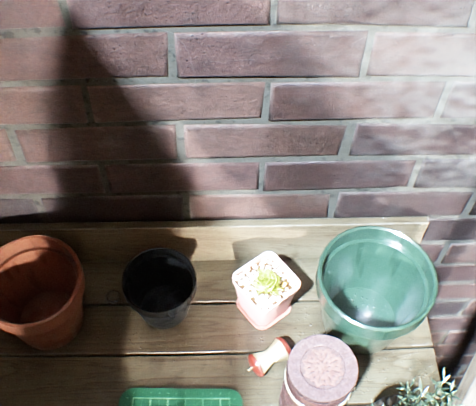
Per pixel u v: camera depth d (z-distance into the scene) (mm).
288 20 661
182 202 929
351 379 758
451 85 748
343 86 742
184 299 975
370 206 948
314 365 769
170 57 702
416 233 974
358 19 661
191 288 928
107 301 975
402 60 711
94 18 650
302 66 714
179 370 908
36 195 905
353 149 839
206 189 901
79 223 943
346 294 979
